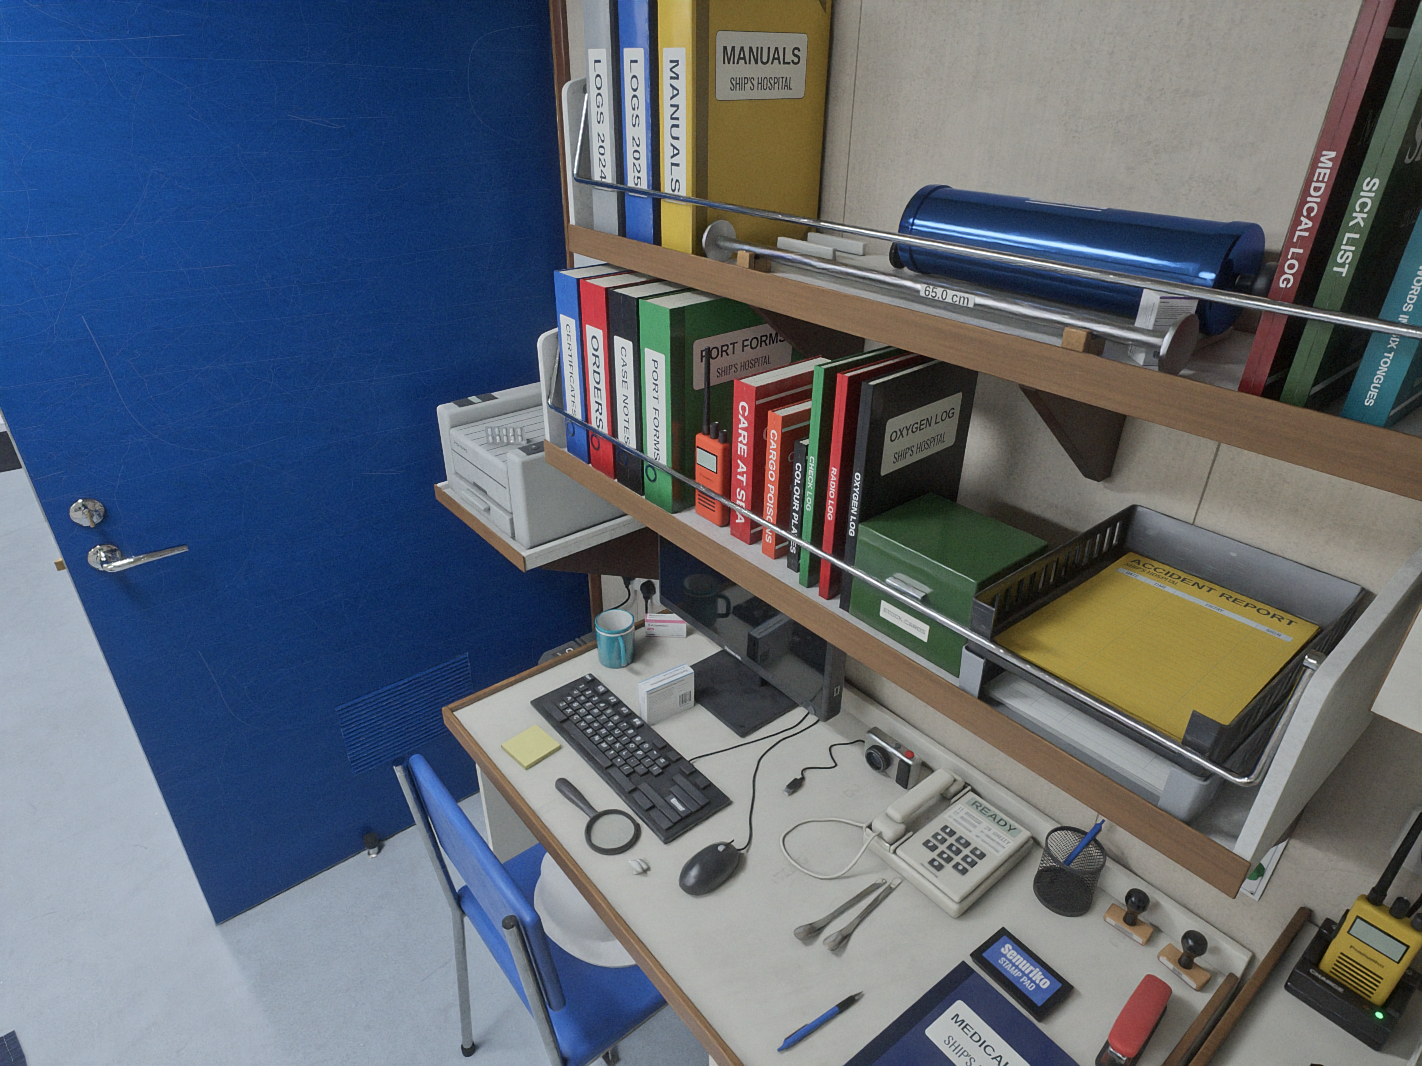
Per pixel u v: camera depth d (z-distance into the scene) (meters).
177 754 1.818
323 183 1.579
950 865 1.257
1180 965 1.146
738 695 1.639
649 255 1.243
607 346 1.309
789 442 1.118
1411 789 0.929
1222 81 0.867
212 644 1.776
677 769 1.464
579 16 1.651
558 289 1.373
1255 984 0.964
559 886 1.489
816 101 1.237
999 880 1.284
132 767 2.508
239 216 1.514
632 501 1.339
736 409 1.156
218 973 1.943
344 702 2.031
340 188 1.601
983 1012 1.089
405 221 1.698
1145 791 0.811
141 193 1.413
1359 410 0.668
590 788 1.443
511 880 1.198
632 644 1.725
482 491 1.717
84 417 1.481
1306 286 0.664
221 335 1.568
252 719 1.897
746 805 1.412
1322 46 0.798
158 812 2.358
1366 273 0.646
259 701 1.891
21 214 1.328
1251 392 0.700
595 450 1.438
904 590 0.970
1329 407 0.716
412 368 1.823
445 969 1.954
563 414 1.433
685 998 1.106
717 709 1.603
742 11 1.101
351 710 2.052
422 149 1.667
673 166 1.168
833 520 1.048
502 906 1.219
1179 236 0.826
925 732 1.502
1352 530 0.898
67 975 1.937
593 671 1.720
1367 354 0.653
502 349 1.941
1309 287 0.670
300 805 2.062
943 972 1.154
